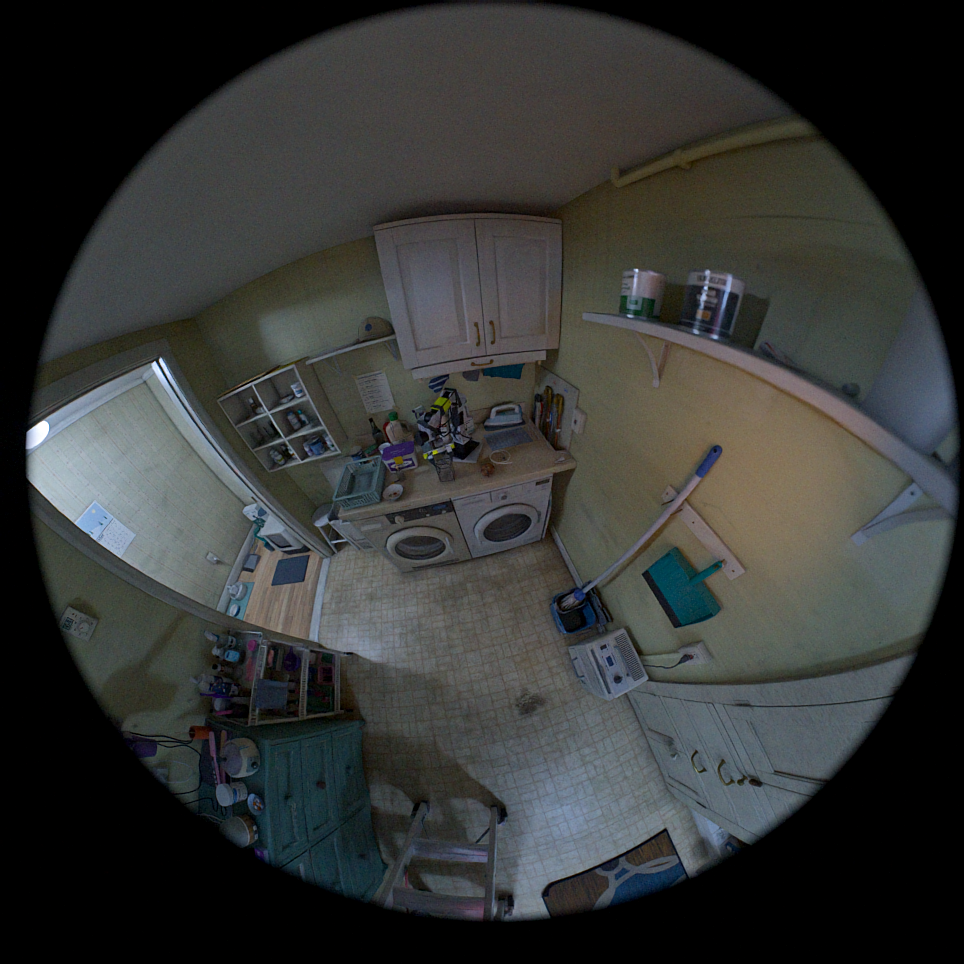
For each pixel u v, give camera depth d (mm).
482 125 175
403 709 818
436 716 802
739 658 281
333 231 517
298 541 1574
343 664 992
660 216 294
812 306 115
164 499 771
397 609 1352
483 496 1170
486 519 1269
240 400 910
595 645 775
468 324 866
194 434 1080
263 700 343
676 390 484
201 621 396
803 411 186
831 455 144
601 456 931
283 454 1263
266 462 1115
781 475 246
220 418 780
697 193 183
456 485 1090
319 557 1665
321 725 508
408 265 644
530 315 898
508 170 352
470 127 179
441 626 1265
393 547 1224
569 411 1096
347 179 263
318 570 1560
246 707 293
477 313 842
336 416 1244
